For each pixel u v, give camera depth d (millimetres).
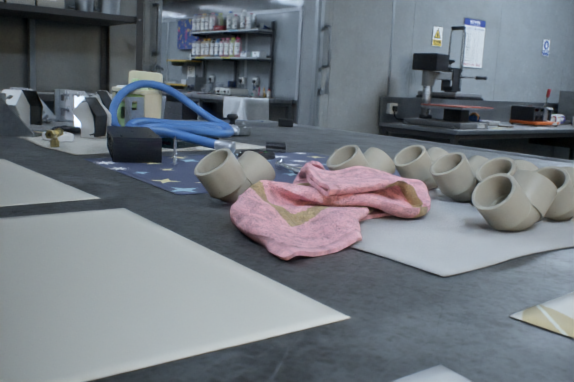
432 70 4892
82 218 547
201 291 376
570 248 533
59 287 371
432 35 5326
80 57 3470
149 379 266
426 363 295
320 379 274
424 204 619
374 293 391
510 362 301
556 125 5692
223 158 642
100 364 276
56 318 324
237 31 7537
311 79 4713
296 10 7019
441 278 429
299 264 445
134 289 374
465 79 5687
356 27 4703
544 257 499
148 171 833
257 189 564
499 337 331
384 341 318
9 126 1175
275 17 7329
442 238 540
